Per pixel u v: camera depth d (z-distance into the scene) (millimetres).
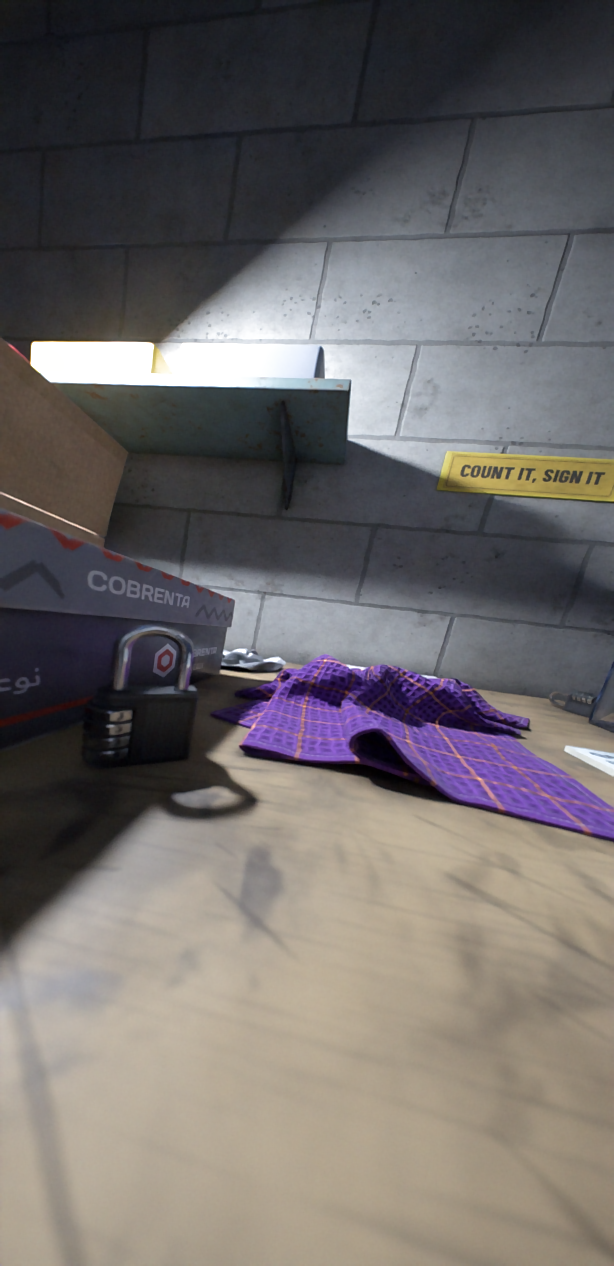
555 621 540
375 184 478
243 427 478
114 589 157
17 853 75
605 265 454
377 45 452
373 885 79
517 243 465
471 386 502
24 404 307
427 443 524
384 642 588
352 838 97
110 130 518
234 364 401
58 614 133
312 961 59
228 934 62
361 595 580
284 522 579
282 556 590
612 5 411
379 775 145
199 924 63
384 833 102
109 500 446
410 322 500
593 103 429
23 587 112
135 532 624
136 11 486
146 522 618
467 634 564
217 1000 51
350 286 504
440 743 199
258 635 622
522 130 444
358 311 508
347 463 547
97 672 164
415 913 73
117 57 500
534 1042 51
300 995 53
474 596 552
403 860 90
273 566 595
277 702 230
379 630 586
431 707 253
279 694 242
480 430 510
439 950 64
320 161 483
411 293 494
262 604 611
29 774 109
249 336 537
